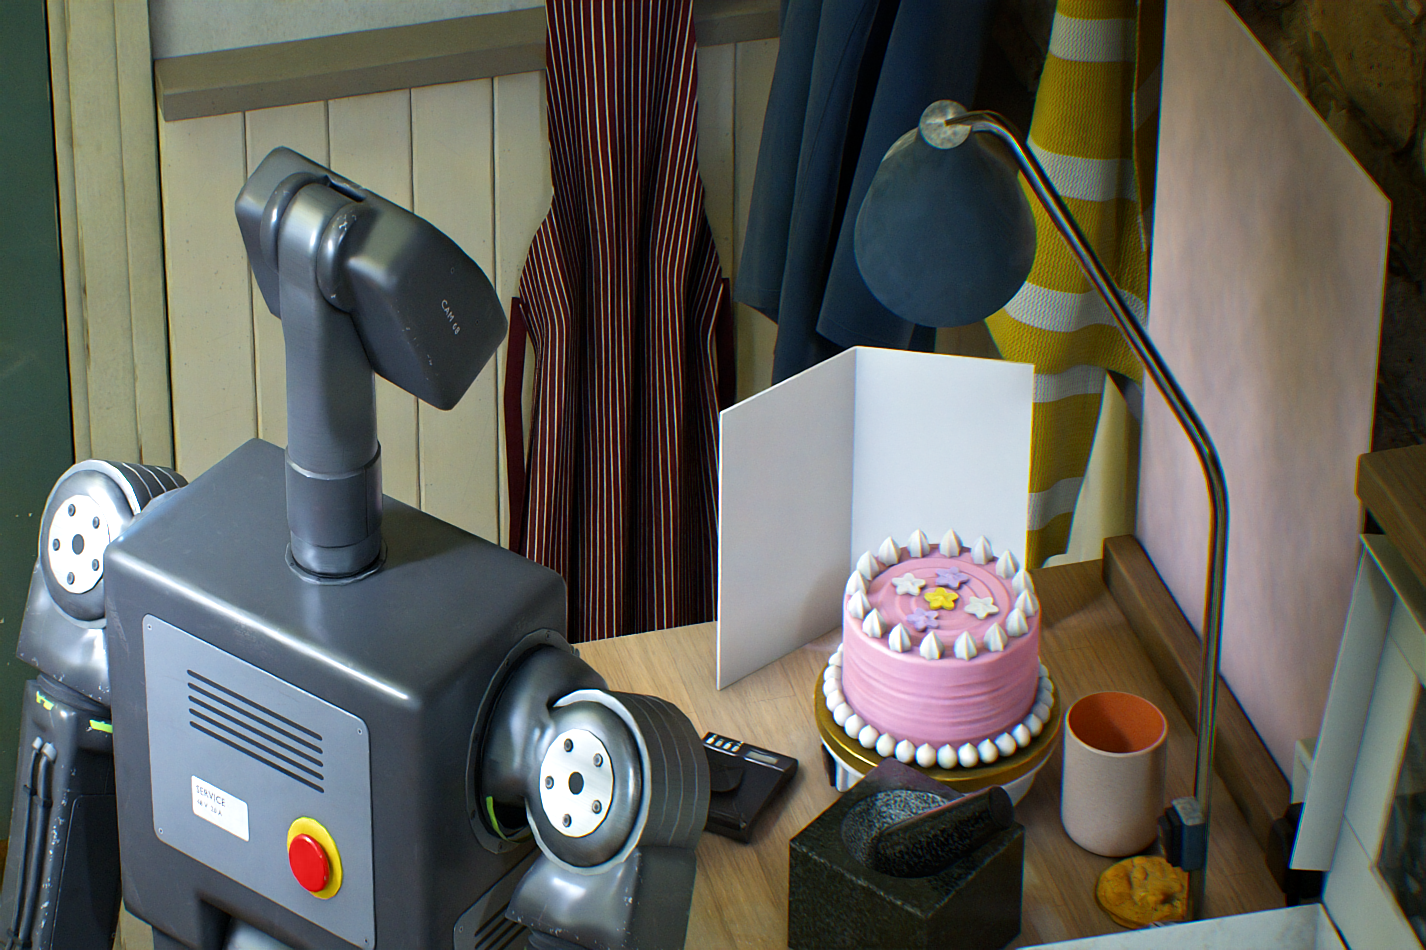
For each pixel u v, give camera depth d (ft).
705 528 14.360
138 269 13.795
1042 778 10.311
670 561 14.264
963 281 8.991
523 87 13.727
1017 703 10.072
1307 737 9.912
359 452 8.313
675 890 8.194
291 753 8.345
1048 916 9.848
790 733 10.518
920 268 8.995
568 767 8.122
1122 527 12.123
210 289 13.788
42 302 13.844
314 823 8.361
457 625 8.251
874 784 9.836
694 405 14.195
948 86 12.535
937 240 8.958
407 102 13.664
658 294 13.933
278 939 8.584
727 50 13.827
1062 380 11.477
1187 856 9.332
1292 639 9.948
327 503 8.323
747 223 13.236
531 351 14.134
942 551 10.343
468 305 8.139
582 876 8.134
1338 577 9.617
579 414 14.141
